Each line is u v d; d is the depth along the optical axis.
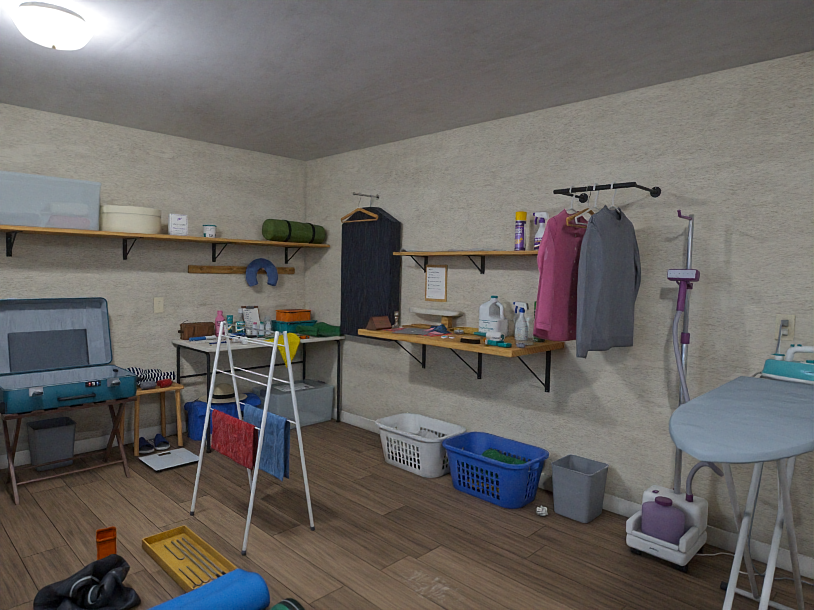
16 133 3.336
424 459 3.353
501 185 3.398
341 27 2.155
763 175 2.419
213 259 4.284
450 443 3.298
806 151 2.307
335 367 4.641
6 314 3.316
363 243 4.157
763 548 2.452
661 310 2.743
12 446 2.991
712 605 2.127
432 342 3.109
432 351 3.849
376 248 4.048
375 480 3.318
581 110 3.011
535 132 3.218
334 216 4.589
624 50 2.319
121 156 3.768
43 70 2.706
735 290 2.510
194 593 2.017
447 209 3.713
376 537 2.612
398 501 3.023
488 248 3.265
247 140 4.114
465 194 3.600
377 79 2.735
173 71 2.682
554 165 3.137
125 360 3.865
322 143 4.161
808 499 2.339
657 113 2.728
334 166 4.569
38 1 1.991
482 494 3.059
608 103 2.903
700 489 2.640
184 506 2.905
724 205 2.531
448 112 3.279
